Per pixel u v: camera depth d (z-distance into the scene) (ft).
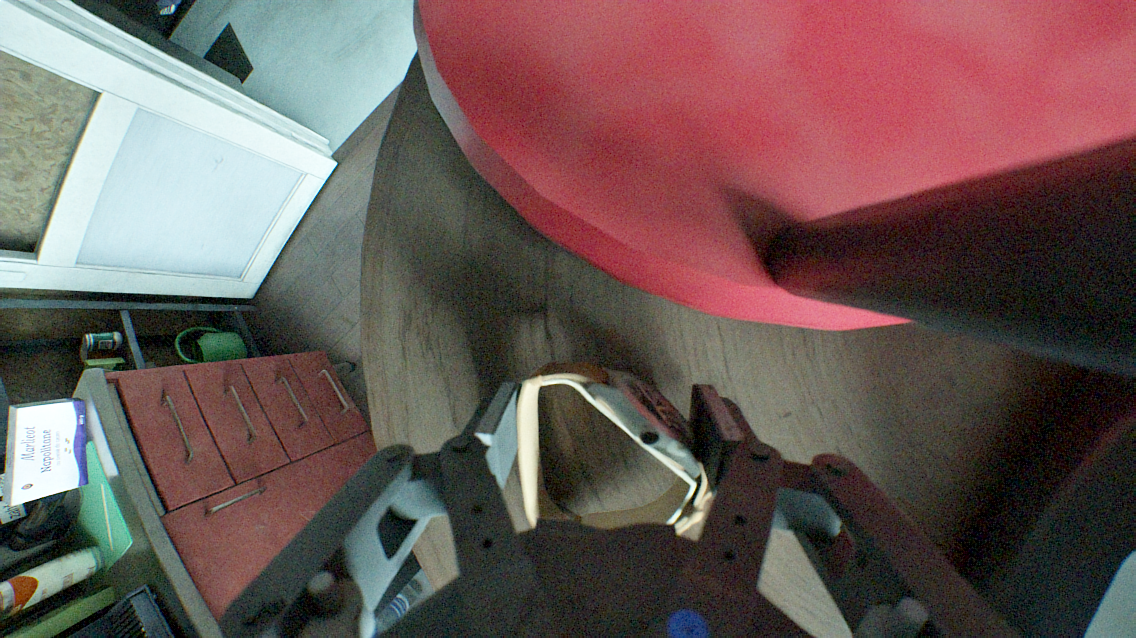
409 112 0.569
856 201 0.313
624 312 0.490
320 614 0.190
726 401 0.405
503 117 0.391
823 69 0.319
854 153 0.313
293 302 4.901
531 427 0.466
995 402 0.379
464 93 0.403
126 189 2.783
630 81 0.361
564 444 0.506
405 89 0.571
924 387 0.404
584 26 0.372
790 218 0.327
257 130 3.532
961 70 0.285
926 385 0.403
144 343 3.899
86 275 2.828
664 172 0.353
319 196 4.818
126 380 2.100
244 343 4.630
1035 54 0.265
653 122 0.356
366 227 0.584
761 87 0.333
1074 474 0.281
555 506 0.493
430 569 0.554
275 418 3.067
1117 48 0.250
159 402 2.245
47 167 2.362
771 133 0.331
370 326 0.579
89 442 1.782
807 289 0.263
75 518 1.853
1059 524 0.275
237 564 2.047
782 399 0.445
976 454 0.383
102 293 3.647
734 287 0.342
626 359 0.489
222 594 1.839
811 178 0.323
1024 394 0.368
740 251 0.337
